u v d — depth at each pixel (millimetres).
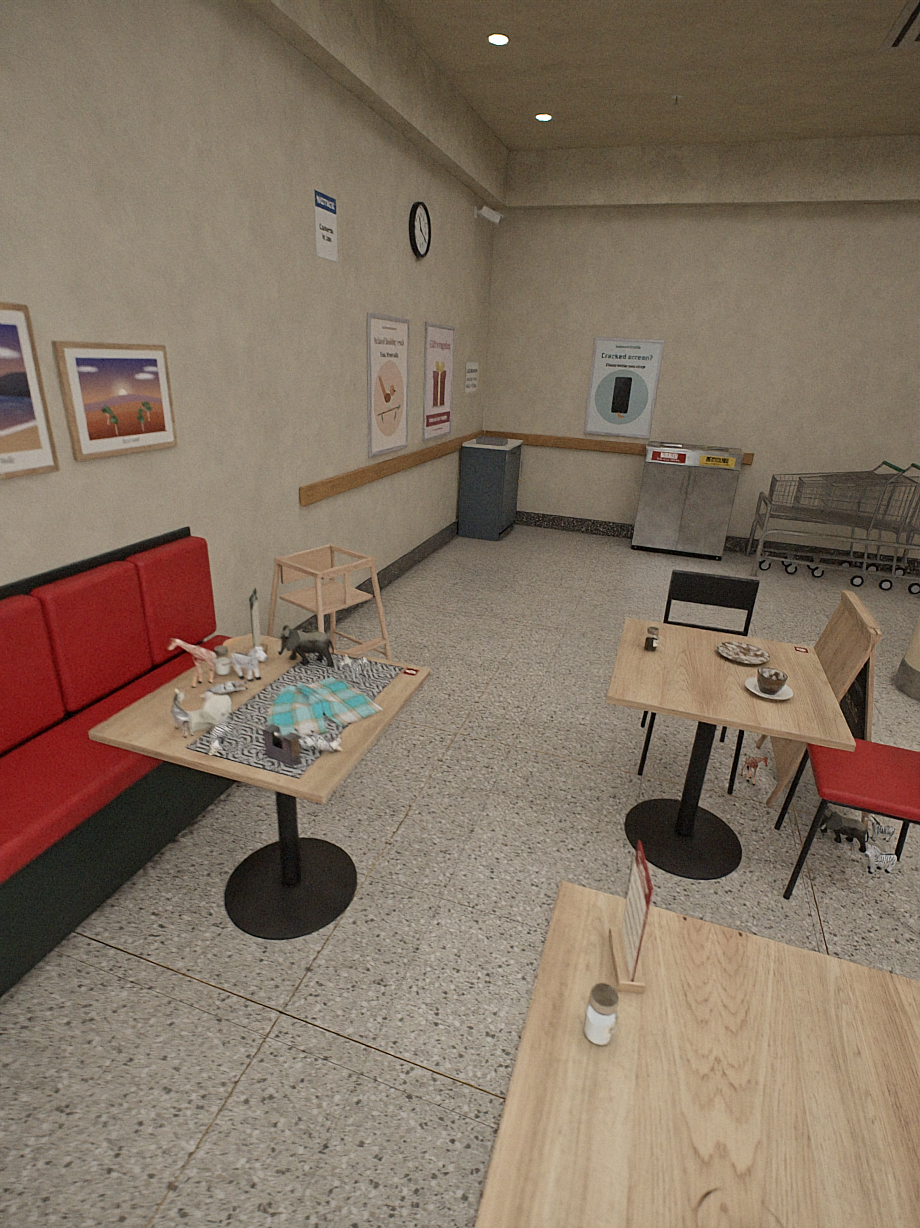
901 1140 862
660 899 2174
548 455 6602
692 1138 852
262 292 2992
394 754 2881
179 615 2645
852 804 2004
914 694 3610
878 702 3559
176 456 2644
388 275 4159
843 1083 927
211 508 2901
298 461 3514
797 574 5729
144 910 2031
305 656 2053
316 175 3243
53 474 2130
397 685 1966
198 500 2812
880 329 5352
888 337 5353
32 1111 1492
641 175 5389
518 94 4408
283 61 2870
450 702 3334
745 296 5572
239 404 2967
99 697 2328
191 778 2364
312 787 1492
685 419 6070
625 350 6015
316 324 3462
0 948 1713
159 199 2354
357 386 4008
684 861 2320
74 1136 1450
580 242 5830
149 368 2407
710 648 2338
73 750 2040
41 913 1822
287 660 2087
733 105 4407
